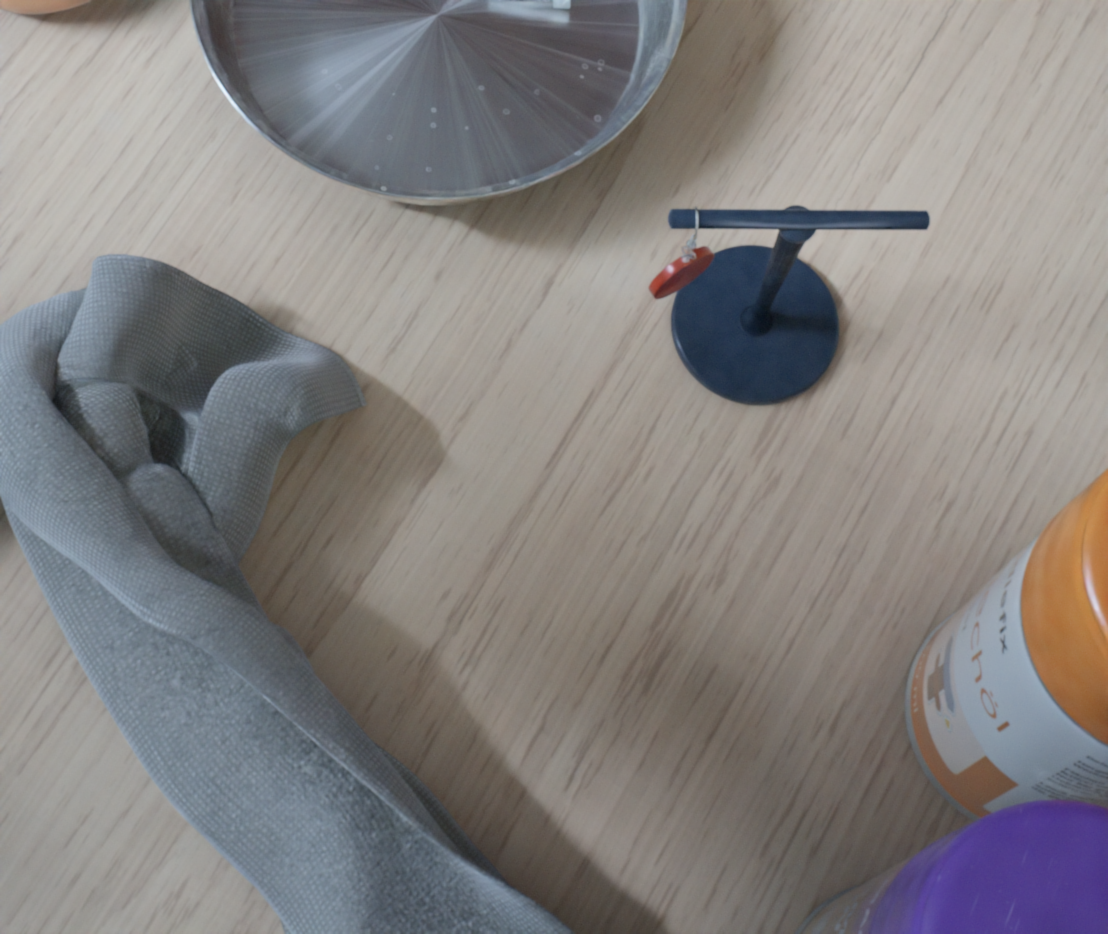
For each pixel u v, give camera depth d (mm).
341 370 656
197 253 679
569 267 680
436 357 667
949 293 678
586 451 656
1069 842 444
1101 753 505
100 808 612
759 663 631
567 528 646
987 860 442
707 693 628
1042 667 499
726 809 615
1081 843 444
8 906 601
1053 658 490
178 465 630
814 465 655
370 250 681
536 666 630
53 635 631
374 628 633
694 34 713
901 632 636
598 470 654
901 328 673
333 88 690
